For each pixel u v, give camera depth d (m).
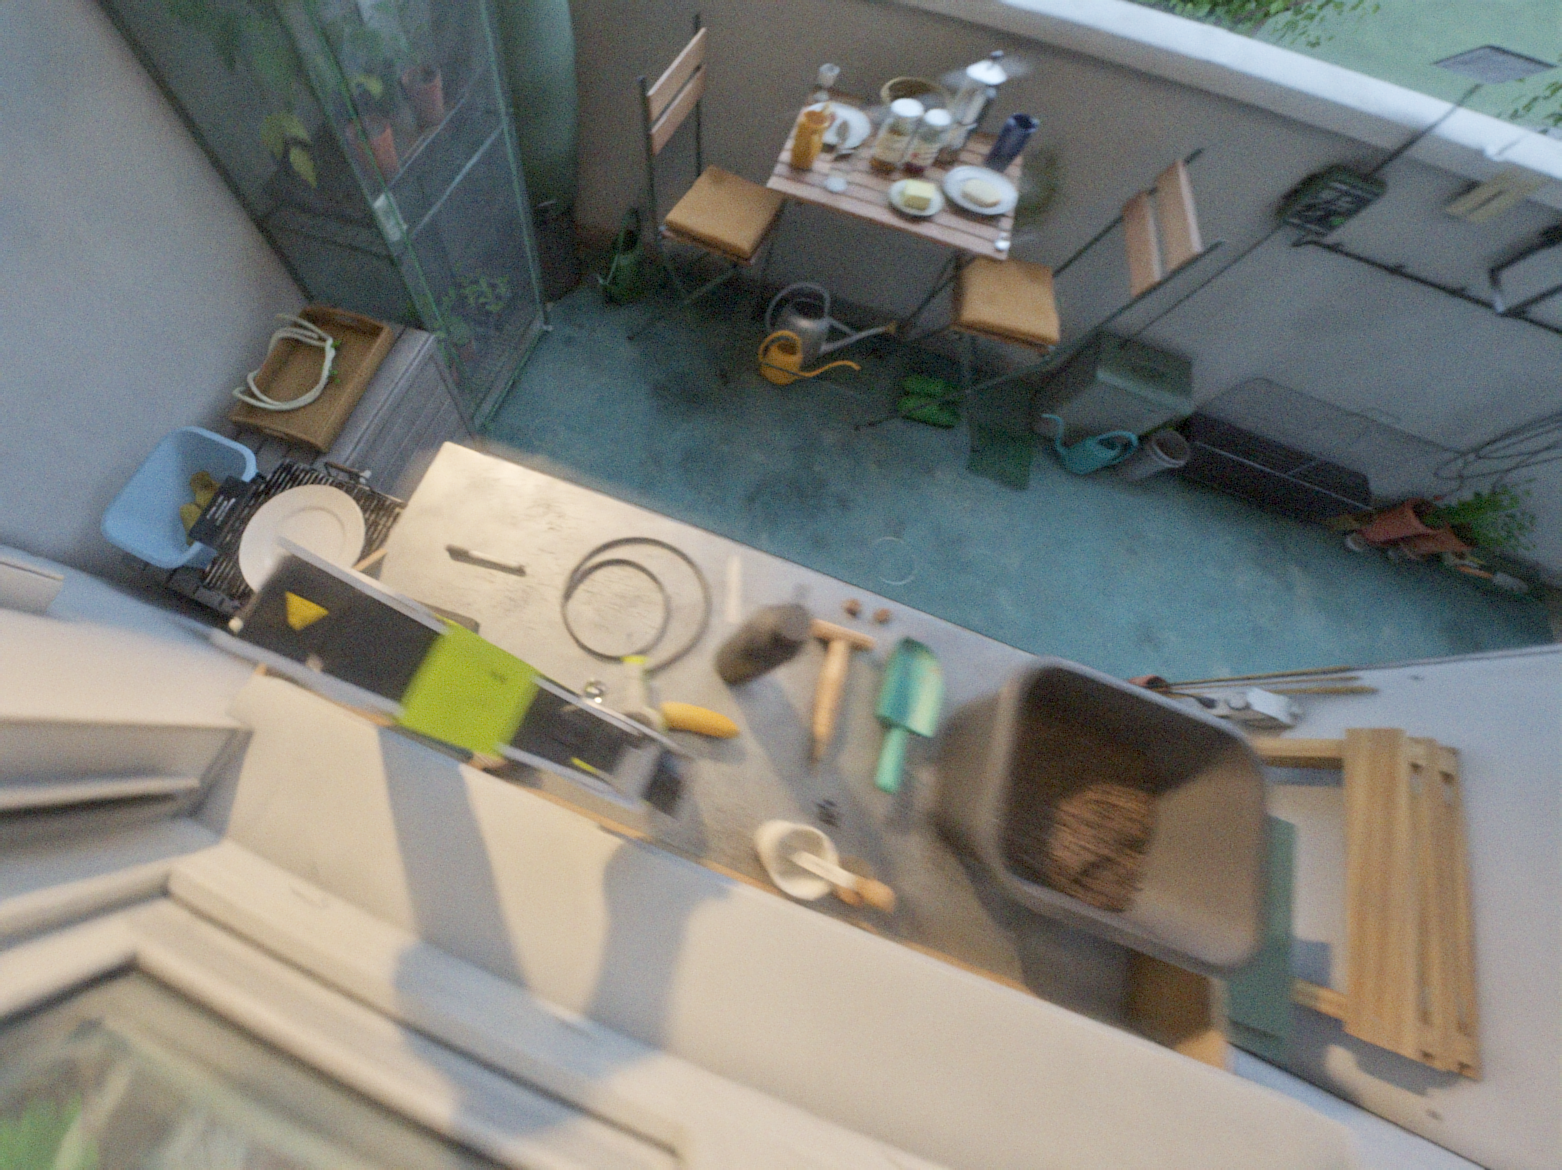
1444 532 1.533
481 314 1.673
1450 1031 0.632
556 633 0.656
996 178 1.102
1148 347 1.519
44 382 0.836
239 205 1.029
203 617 1.131
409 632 0.247
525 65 1.181
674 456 1.721
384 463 1.244
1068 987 0.538
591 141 1.631
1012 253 1.457
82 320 0.854
